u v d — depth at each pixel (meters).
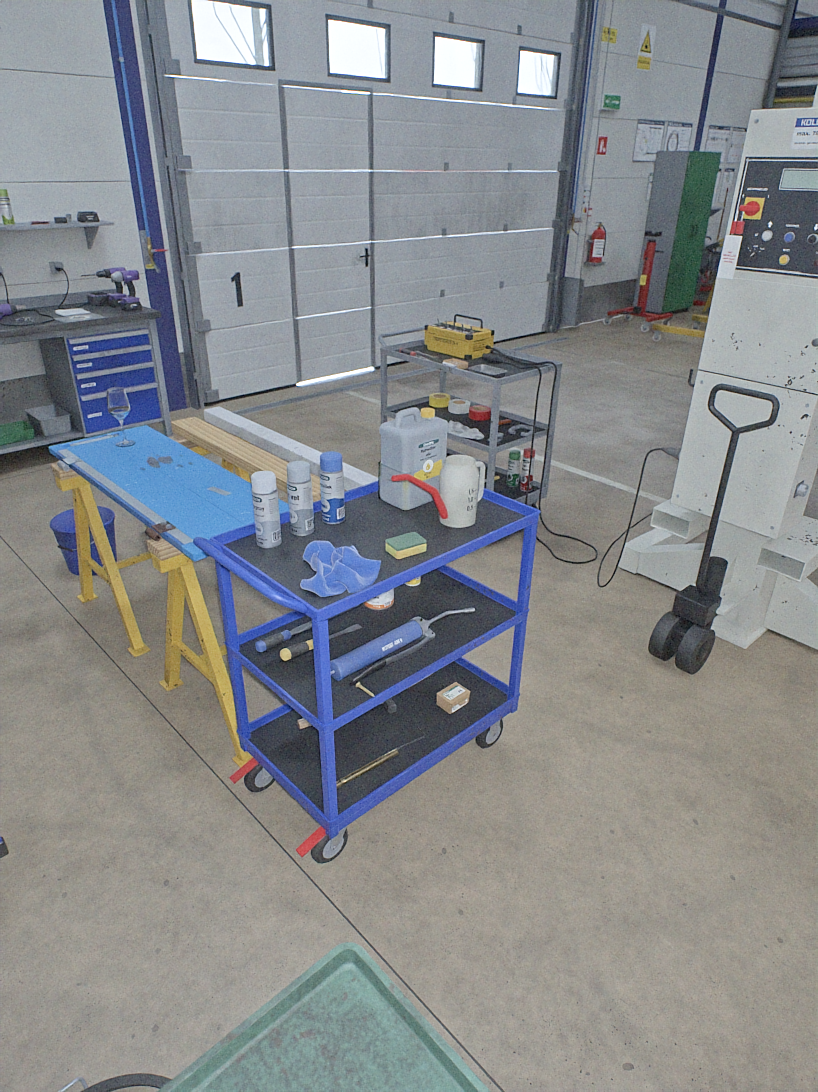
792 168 2.172
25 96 4.402
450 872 2.070
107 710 2.657
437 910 1.964
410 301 7.024
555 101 7.353
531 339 8.324
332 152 5.866
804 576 2.644
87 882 2.027
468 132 6.738
